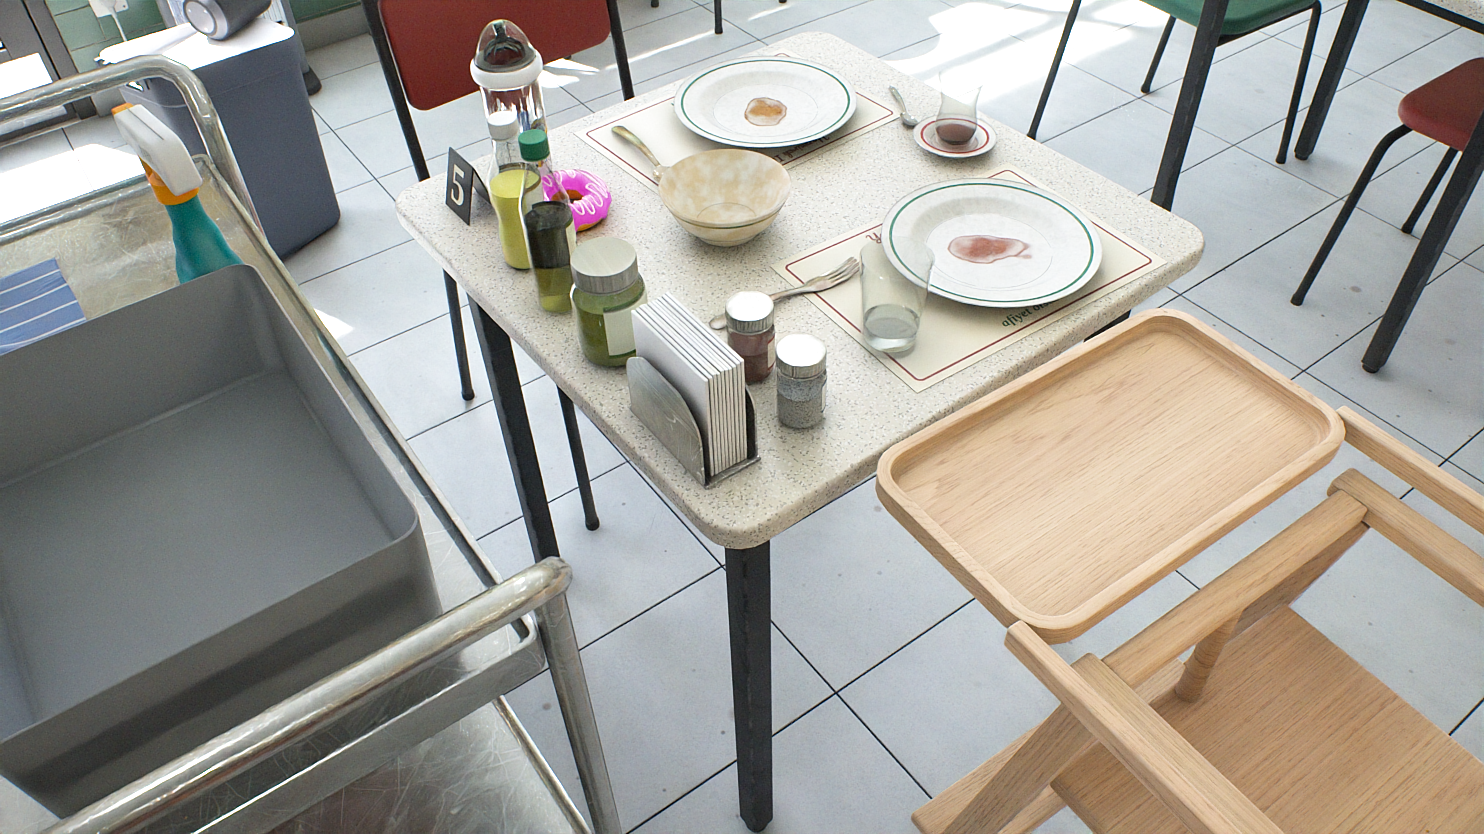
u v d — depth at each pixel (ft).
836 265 3.957
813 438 3.350
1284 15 7.584
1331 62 8.230
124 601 2.591
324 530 2.732
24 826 2.195
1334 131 9.122
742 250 4.042
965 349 3.615
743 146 4.551
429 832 3.315
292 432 2.983
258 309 3.034
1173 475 3.156
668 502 6.405
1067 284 3.744
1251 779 3.154
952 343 3.638
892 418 3.402
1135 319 3.573
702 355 3.029
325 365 3.182
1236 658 3.444
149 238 3.672
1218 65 9.977
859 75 4.966
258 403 3.069
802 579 5.985
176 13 9.192
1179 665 4.344
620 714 5.428
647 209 4.249
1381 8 10.761
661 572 6.045
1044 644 2.704
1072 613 2.767
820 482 3.222
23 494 2.846
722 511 3.154
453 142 9.355
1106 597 2.798
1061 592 2.877
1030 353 3.599
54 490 2.853
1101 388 3.422
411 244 8.310
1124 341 3.565
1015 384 3.370
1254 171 8.714
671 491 3.242
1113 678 2.741
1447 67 9.879
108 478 2.879
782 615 5.821
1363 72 9.836
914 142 4.545
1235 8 7.444
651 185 4.362
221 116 7.211
